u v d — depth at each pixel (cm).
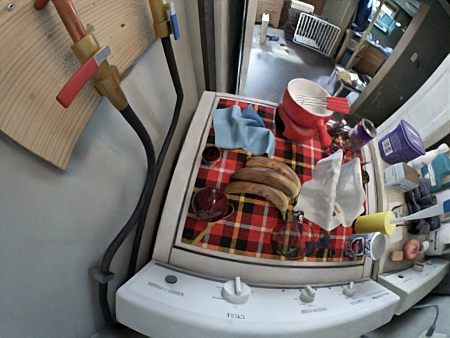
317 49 234.7
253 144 43.8
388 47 139.3
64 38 6.5
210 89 61.5
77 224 17.0
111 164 24.4
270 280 32.1
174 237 36.1
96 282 19.8
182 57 39.9
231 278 32.4
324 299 23.4
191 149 43.6
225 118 46.3
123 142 26.7
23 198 7.6
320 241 33.6
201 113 47.9
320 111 38.4
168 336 15.9
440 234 20.1
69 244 14.9
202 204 30.7
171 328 16.4
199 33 36.9
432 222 26.0
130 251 33.7
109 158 23.6
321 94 36.1
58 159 11.8
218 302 22.9
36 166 9.5
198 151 43.5
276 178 32.7
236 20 49.4
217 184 40.0
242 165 41.6
